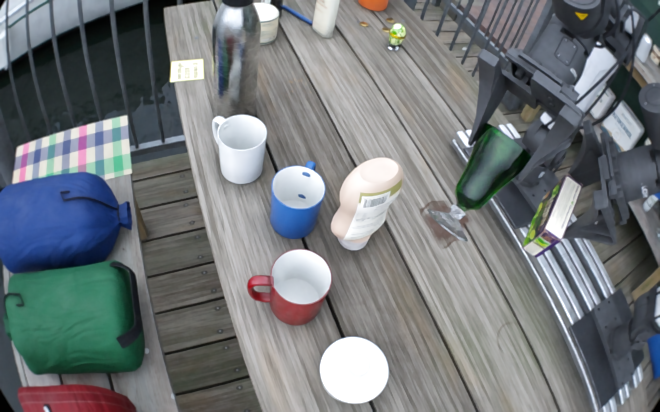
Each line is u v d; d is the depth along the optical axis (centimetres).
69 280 69.6
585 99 59.9
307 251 58.2
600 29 31.1
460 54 252.0
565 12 30.9
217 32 64.7
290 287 63.8
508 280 71.2
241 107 77.5
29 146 105.7
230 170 71.2
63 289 67.7
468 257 72.8
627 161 36.8
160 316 129.8
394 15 118.9
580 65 35.4
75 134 111.4
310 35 104.8
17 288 64.7
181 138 160.2
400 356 60.5
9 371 172.0
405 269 69.5
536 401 57.9
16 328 59.9
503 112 224.0
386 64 102.4
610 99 186.4
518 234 74.2
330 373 51.7
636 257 179.5
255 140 75.1
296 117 86.0
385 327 62.9
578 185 45.3
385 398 56.3
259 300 59.5
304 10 112.3
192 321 131.1
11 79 98.6
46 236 75.8
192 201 158.0
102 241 83.6
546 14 173.1
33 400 44.7
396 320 63.9
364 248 70.6
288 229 66.8
